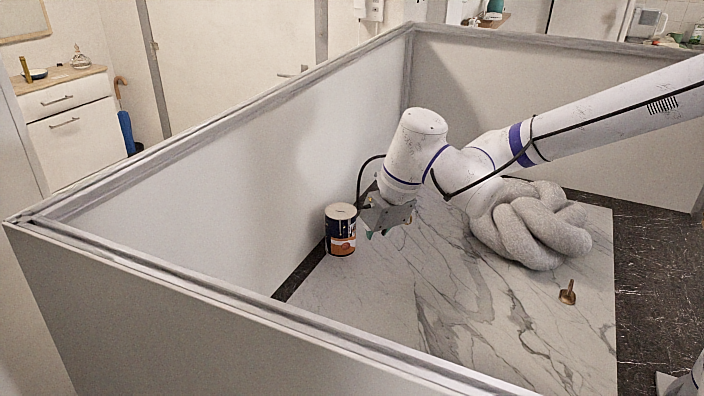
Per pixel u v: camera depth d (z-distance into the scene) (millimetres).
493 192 907
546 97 1814
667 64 1601
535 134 938
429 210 1769
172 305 527
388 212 1073
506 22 3840
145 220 841
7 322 914
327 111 1409
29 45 2401
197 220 974
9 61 2334
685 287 1426
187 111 2772
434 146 956
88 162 2585
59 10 2495
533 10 3716
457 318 1293
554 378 1130
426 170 958
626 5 3410
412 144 958
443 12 2208
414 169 976
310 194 1435
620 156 1801
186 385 605
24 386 980
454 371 426
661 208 1821
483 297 1367
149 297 540
